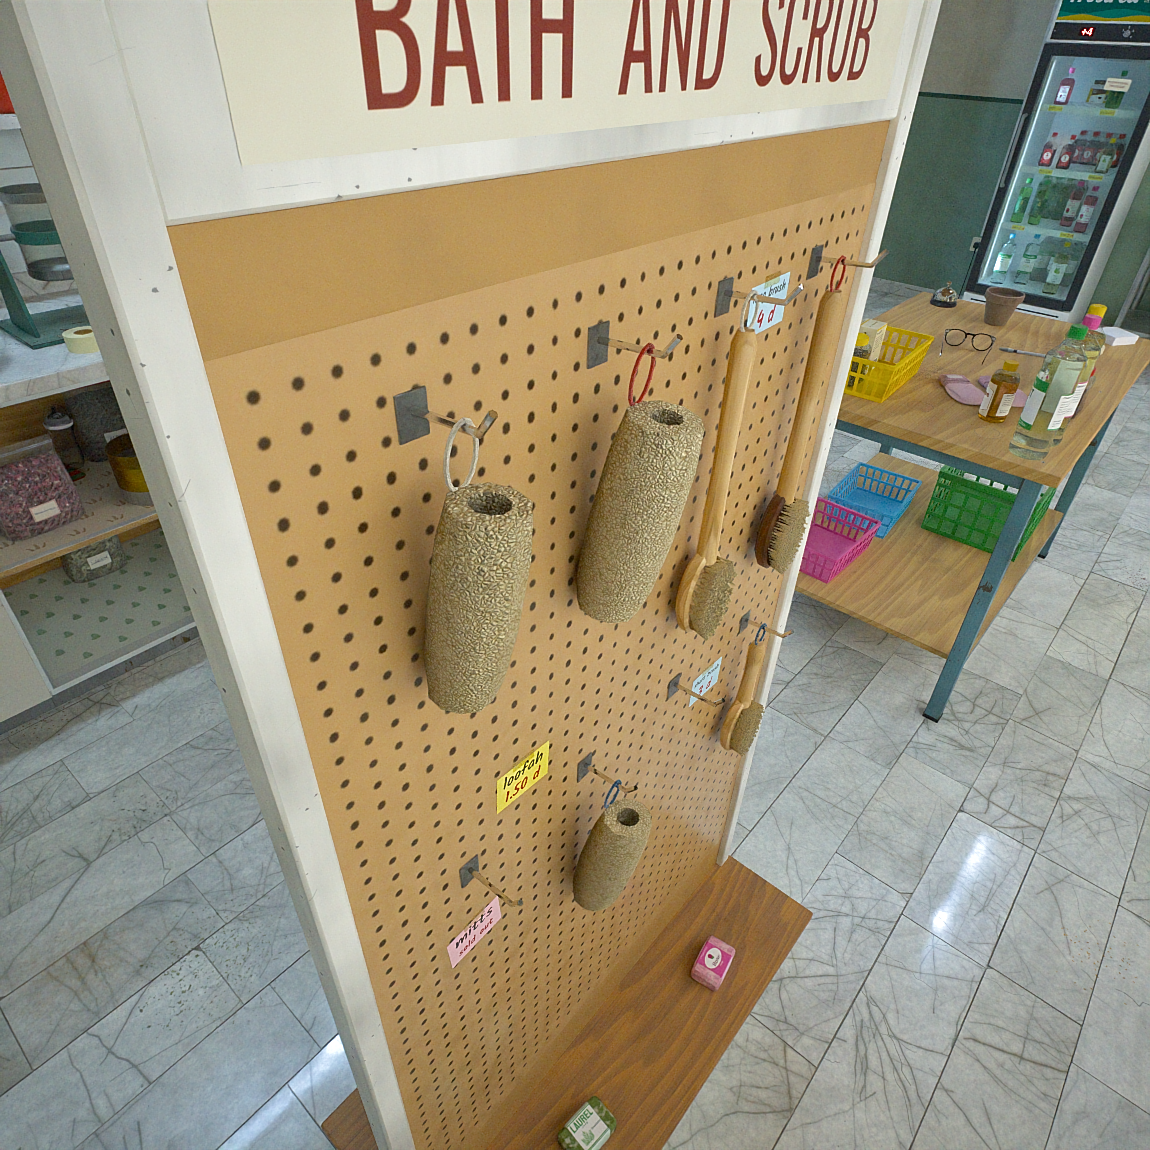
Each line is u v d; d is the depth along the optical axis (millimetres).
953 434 1780
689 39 514
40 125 283
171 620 2227
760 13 560
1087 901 1706
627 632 828
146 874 1687
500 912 872
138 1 283
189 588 420
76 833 1764
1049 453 1714
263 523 421
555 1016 1191
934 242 5257
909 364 1972
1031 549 2499
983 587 1869
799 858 1770
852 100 716
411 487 495
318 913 588
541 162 460
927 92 4910
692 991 1400
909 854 1788
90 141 284
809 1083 1395
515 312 502
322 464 435
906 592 2287
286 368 394
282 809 511
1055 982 1558
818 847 1795
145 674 2187
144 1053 1401
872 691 2223
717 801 1411
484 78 406
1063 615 2544
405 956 745
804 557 2316
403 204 407
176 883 1672
